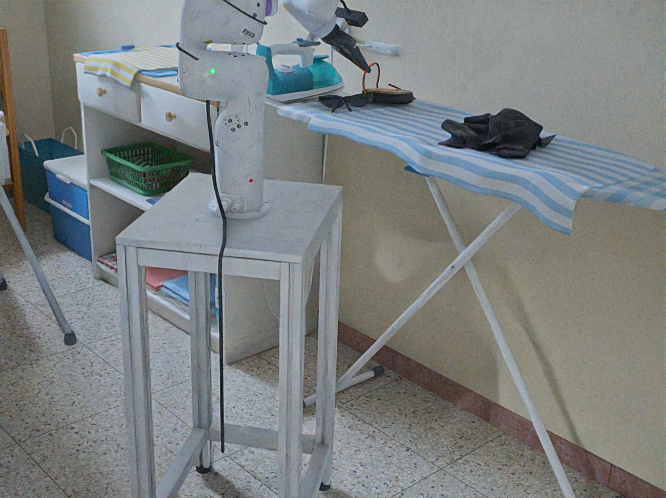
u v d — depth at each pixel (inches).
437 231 100.46
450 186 97.48
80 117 160.38
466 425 100.08
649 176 71.57
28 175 161.96
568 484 83.59
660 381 83.28
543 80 85.52
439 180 98.50
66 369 108.73
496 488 89.52
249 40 66.18
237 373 109.21
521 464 93.49
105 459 91.87
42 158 155.20
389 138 79.77
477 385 101.15
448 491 88.80
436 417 101.43
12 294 128.12
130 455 71.72
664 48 75.78
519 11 85.80
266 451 94.14
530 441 96.52
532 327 93.30
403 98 90.51
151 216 69.14
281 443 68.65
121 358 111.73
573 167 73.16
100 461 91.52
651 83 77.36
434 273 102.30
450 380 103.83
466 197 96.11
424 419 100.95
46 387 104.67
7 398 102.15
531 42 85.57
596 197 68.08
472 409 102.05
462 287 99.50
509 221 92.44
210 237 65.36
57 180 141.77
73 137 164.31
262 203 70.94
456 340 102.05
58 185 141.97
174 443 94.94
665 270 80.35
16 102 163.23
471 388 101.97
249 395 104.52
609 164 74.37
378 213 107.10
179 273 126.29
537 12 84.33
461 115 89.49
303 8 79.65
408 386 107.67
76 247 142.72
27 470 89.70
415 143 77.89
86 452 92.90
